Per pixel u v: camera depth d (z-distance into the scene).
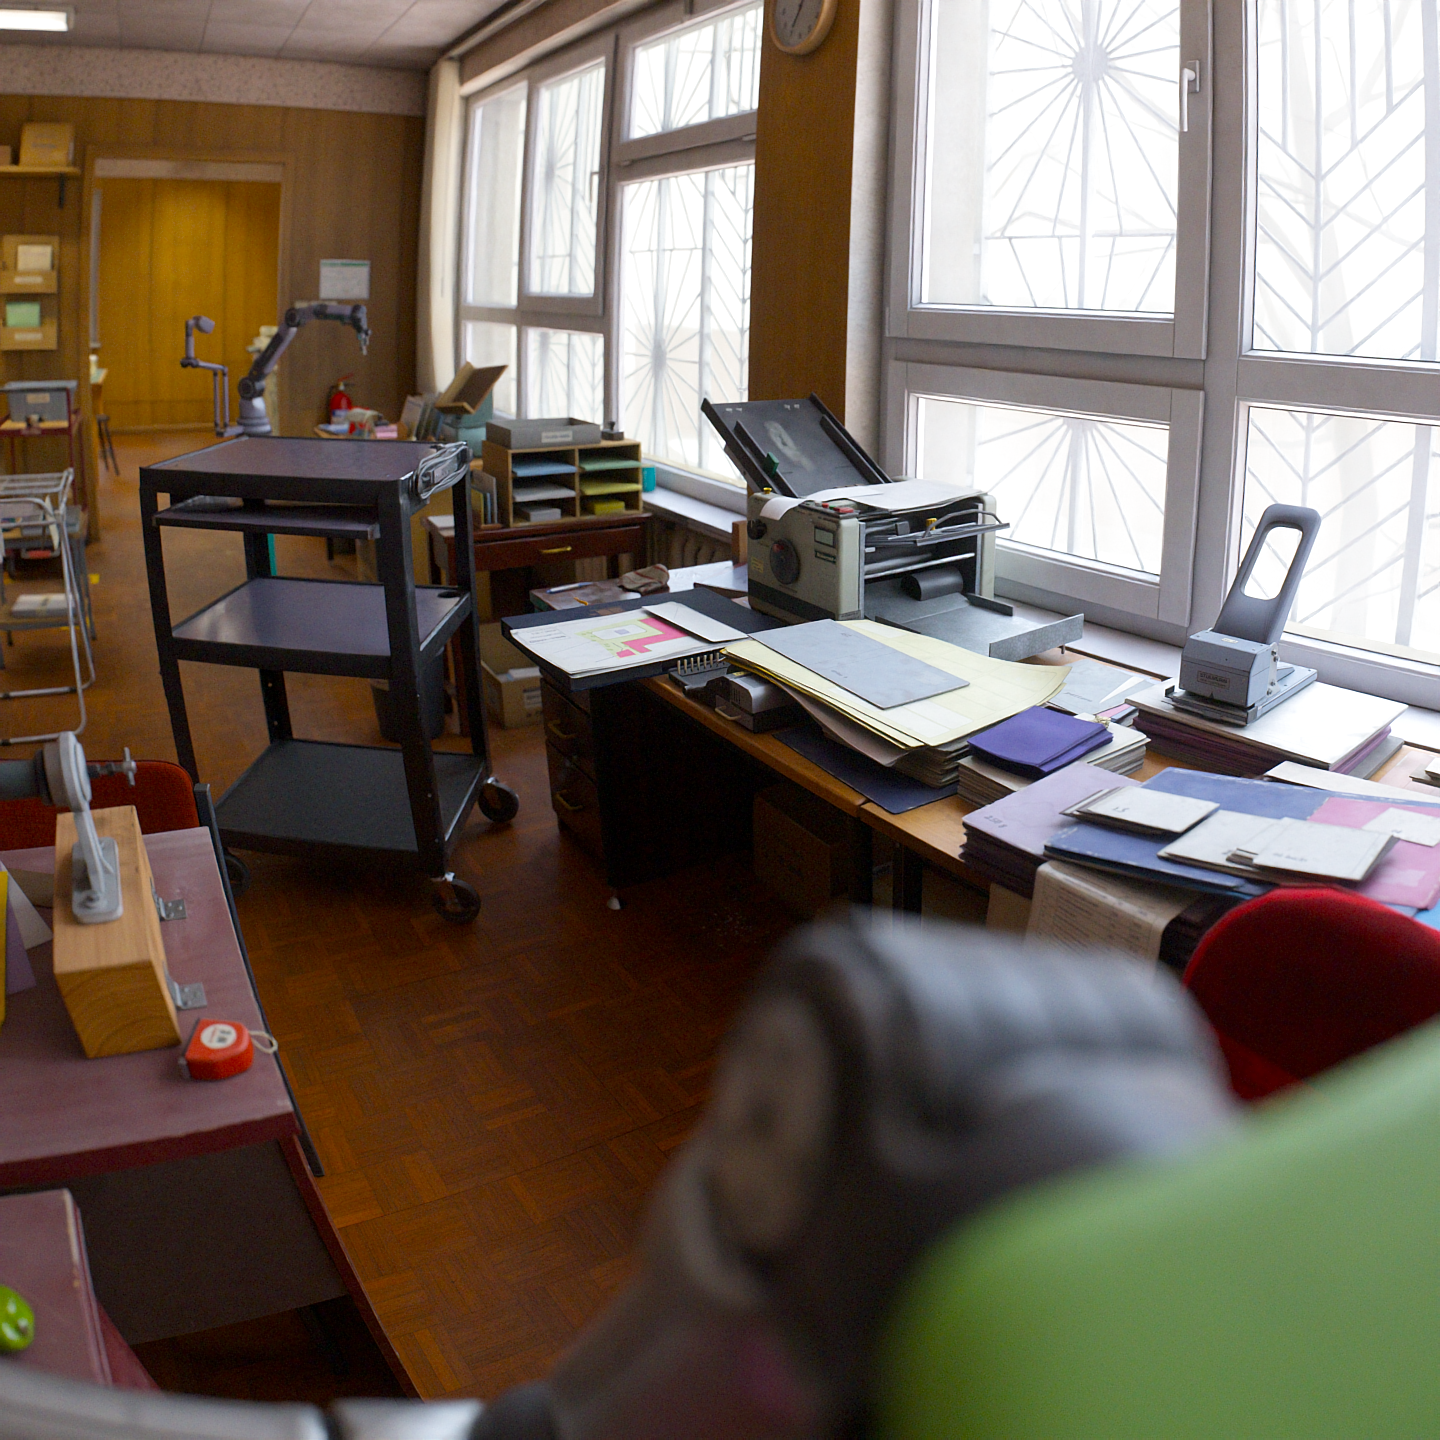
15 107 3.910
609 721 2.202
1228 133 2.047
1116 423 2.282
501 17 4.502
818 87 2.825
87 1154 0.429
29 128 3.828
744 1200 0.176
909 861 1.393
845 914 1.990
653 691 1.906
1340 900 0.798
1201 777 1.287
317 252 5.377
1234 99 2.033
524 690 3.112
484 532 2.983
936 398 2.684
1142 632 2.225
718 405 2.561
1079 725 1.529
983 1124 0.157
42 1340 0.258
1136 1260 0.092
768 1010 0.207
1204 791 1.237
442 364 5.250
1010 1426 0.068
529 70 4.760
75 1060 0.516
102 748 2.317
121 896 0.653
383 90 5.567
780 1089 0.187
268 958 1.643
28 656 2.789
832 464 2.543
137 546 4.454
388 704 2.816
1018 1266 0.092
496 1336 0.894
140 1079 0.531
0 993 0.541
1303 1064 0.764
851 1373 0.118
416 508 2.115
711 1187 0.210
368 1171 1.152
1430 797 1.236
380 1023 1.547
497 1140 1.313
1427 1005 0.678
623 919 2.095
